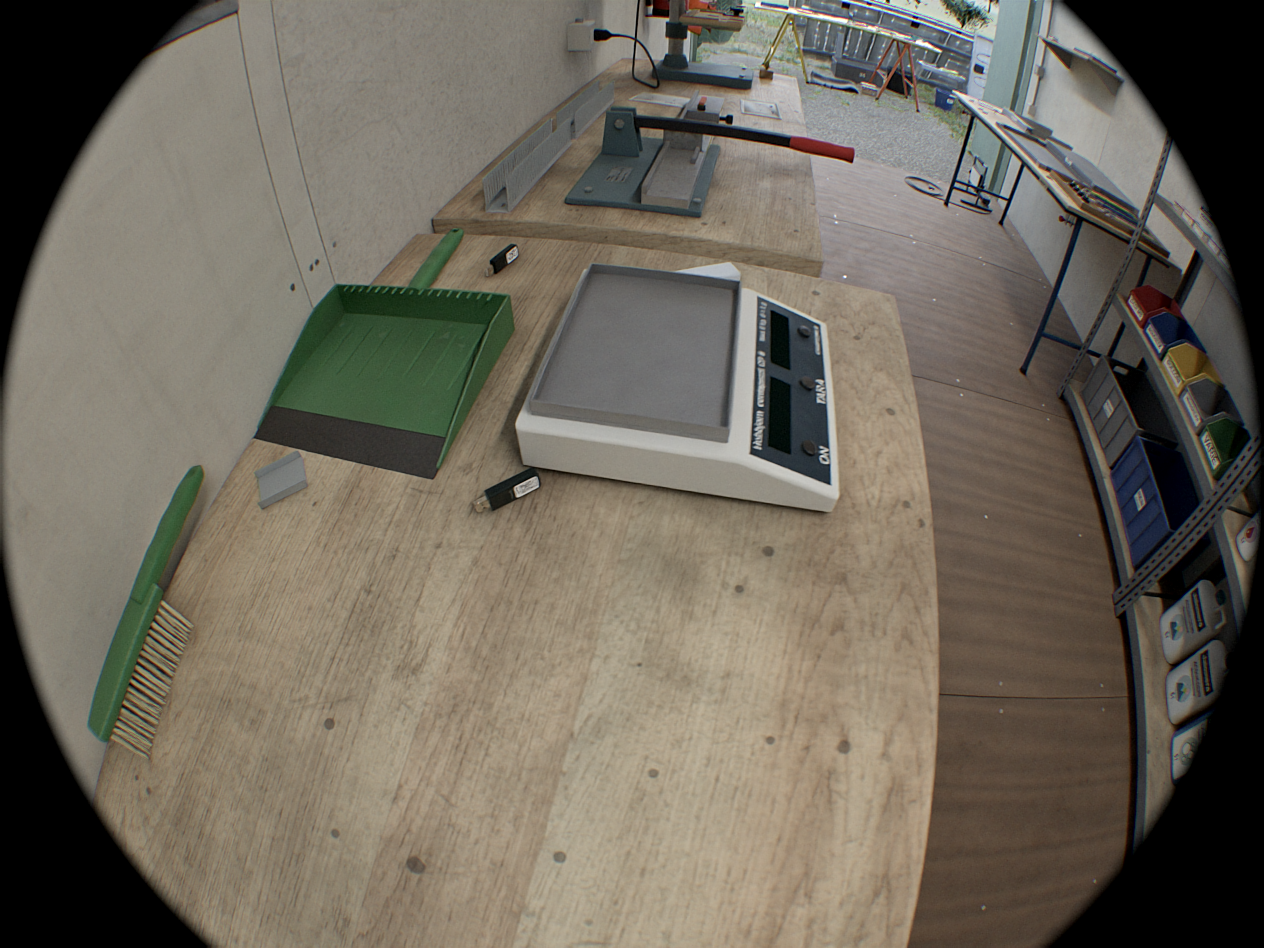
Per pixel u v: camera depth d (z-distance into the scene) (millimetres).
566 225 800
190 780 309
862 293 701
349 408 557
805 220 824
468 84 801
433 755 357
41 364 239
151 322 362
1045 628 1307
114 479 346
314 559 451
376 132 619
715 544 470
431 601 433
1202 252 890
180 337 406
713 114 1029
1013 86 2621
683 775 355
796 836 323
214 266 427
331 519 478
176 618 401
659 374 500
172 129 304
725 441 457
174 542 387
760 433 473
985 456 1706
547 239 765
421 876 298
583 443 467
